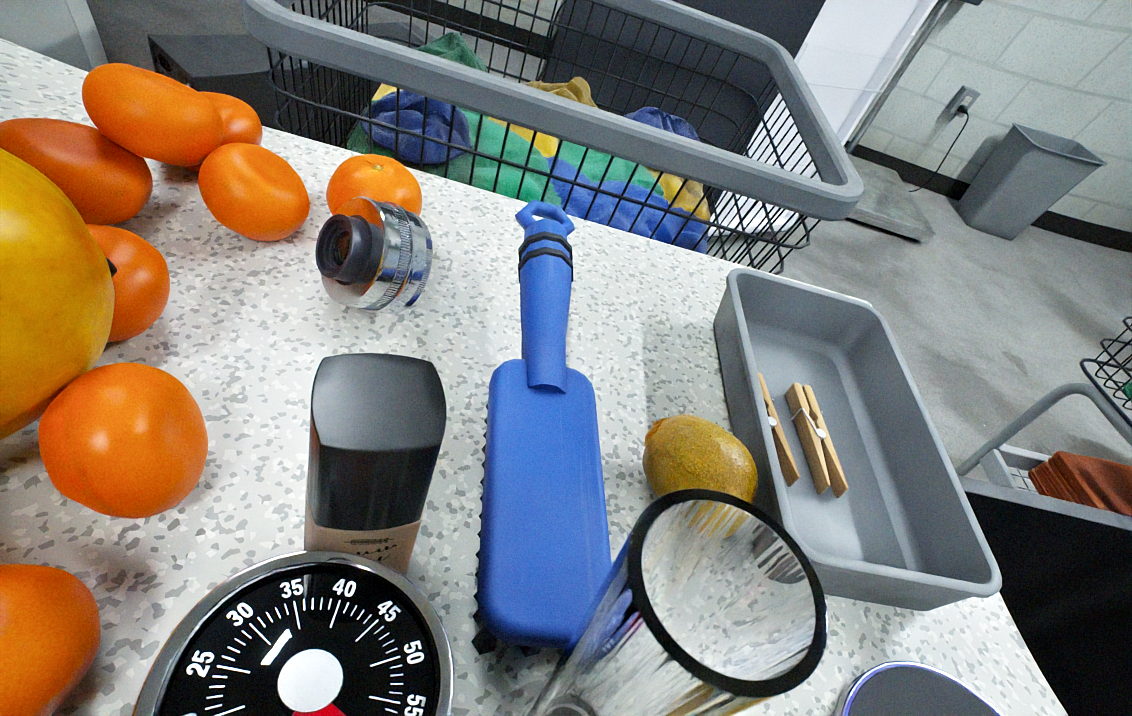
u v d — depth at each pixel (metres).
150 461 0.209
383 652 0.195
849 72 1.958
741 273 0.401
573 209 0.903
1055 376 2.444
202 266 0.323
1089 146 3.235
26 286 0.190
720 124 1.427
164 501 0.218
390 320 0.337
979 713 0.275
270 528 0.245
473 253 0.397
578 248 0.435
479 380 0.328
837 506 0.341
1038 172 2.991
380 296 0.307
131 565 0.222
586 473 0.267
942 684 0.279
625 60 1.381
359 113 1.105
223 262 0.329
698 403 0.367
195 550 0.231
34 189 0.198
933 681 0.279
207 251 0.331
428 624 0.201
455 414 0.309
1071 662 0.722
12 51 0.391
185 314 0.300
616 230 0.466
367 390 0.187
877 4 1.800
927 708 0.269
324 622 0.195
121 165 0.306
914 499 0.344
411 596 0.205
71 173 0.292
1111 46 2.942
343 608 0.200
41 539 0.220
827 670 0.276
